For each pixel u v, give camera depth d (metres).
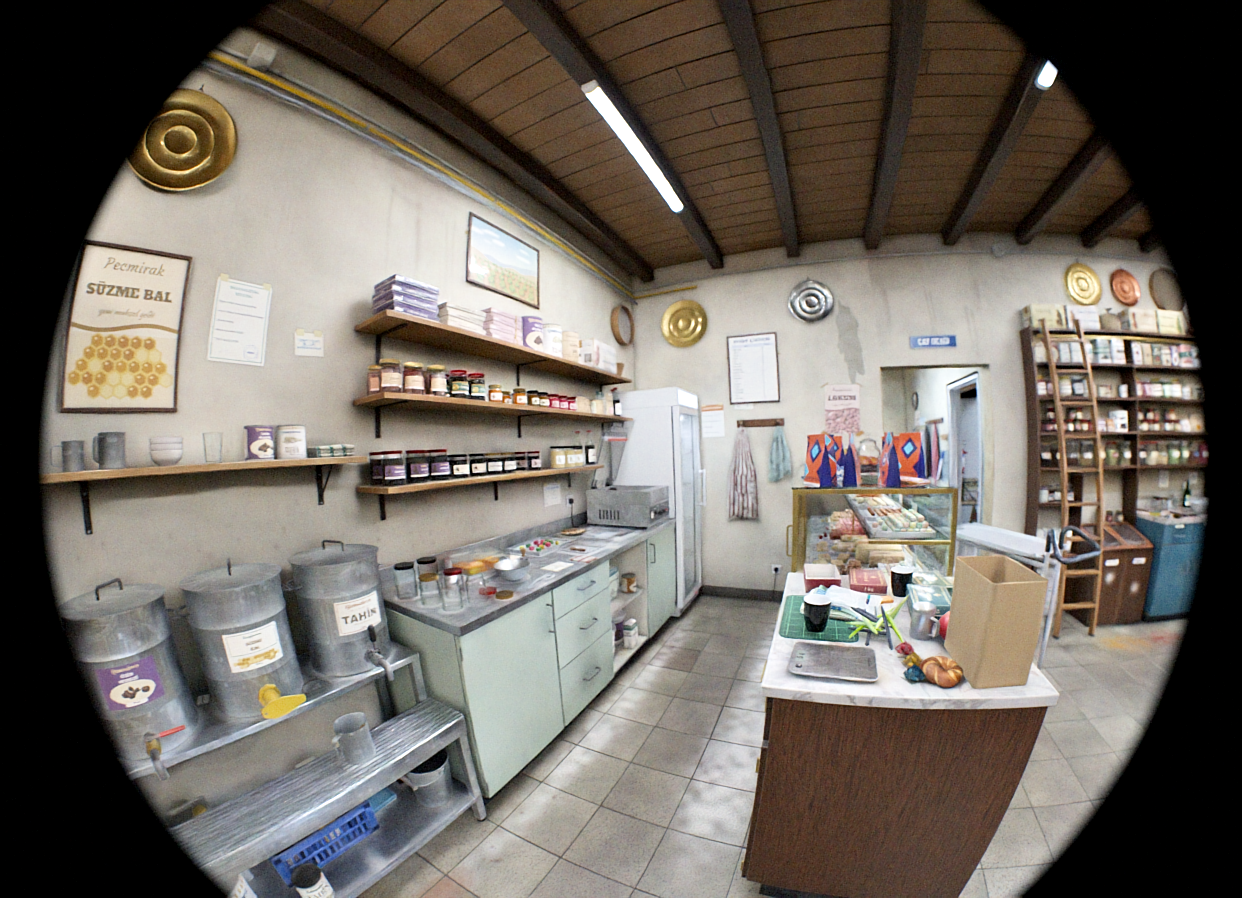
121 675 0.473
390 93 1.253
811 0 0.937
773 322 3.376
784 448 3.359
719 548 3.722
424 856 1.014
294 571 1.073
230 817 0.559
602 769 1.580
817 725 0.799
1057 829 0.674
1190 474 1.591
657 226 2.998
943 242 2.619
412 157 1.589
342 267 1.364
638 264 3.502
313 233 1.223
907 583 1.216
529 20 1.019
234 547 1.019
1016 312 2.398
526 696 1.529
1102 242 1.876
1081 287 2.057
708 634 2.958
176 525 0.843
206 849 0.431
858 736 0.754
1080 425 2.098
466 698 1.250
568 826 1.240
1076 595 2.056
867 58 1.176
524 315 2.467
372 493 1.548
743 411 3.554
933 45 0.980
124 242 0.603
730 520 3.663
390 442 1.634
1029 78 0.858
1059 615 1.874
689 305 3.704
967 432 4.957
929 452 4.409
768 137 1.743
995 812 0.575
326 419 1.358
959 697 0.646
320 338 1.311
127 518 0.698
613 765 1.607
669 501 3.249
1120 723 0.948
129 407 0.699
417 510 1.760
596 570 2.084
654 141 1.970
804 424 3.320
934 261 2.686
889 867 0.689
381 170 1.449
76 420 0.550
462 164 1.891
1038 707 0.558
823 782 0.788
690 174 2.295
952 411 3.677
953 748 0.648
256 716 0.787
